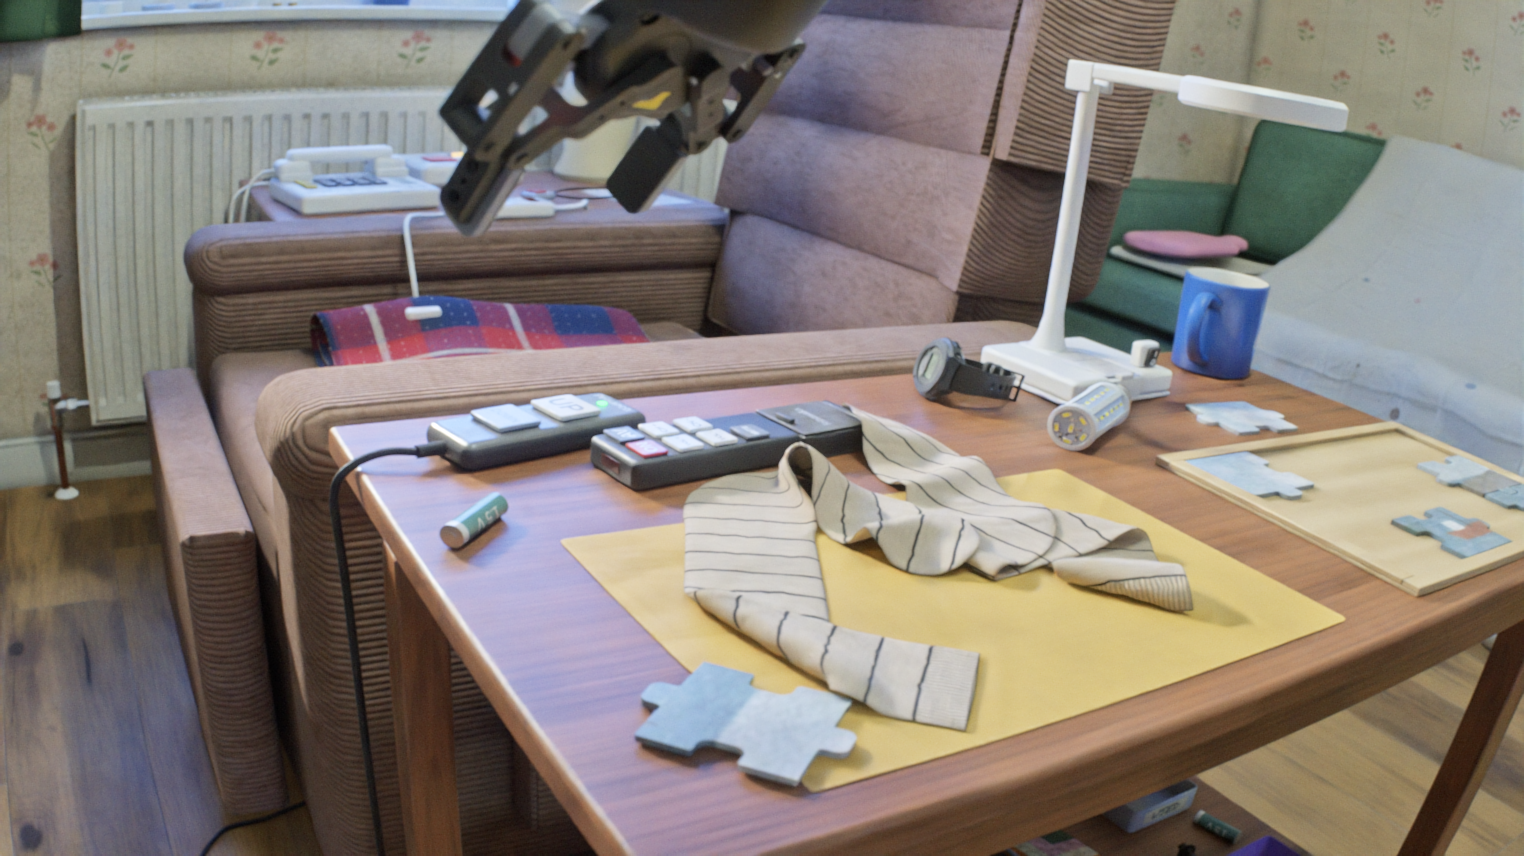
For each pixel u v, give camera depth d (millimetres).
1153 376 986
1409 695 1690
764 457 768
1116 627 601
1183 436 910
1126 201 2780
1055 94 1136
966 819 462
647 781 451
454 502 682
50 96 1765
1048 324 1021
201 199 1867
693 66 431
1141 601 631
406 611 788
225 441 1196
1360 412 1024
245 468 1093
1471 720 884
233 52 1906
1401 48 2699
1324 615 627
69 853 1109
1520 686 857
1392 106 2762
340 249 1413
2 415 1919
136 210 1816
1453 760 900
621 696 508
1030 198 1217
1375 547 719
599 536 655
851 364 1048
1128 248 2680
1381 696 1686
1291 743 1556
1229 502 784
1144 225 2833
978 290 1243
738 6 380
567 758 461
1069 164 975
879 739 491
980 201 1204
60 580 1673
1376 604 646
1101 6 1113
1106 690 540
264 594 1090
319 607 879
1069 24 1112
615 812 431
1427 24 2613
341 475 710
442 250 1476
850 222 1394
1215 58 3054
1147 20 1138
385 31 2028
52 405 1887
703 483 742
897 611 601
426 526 648
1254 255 2880
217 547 956
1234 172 3248
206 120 1824
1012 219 1213
